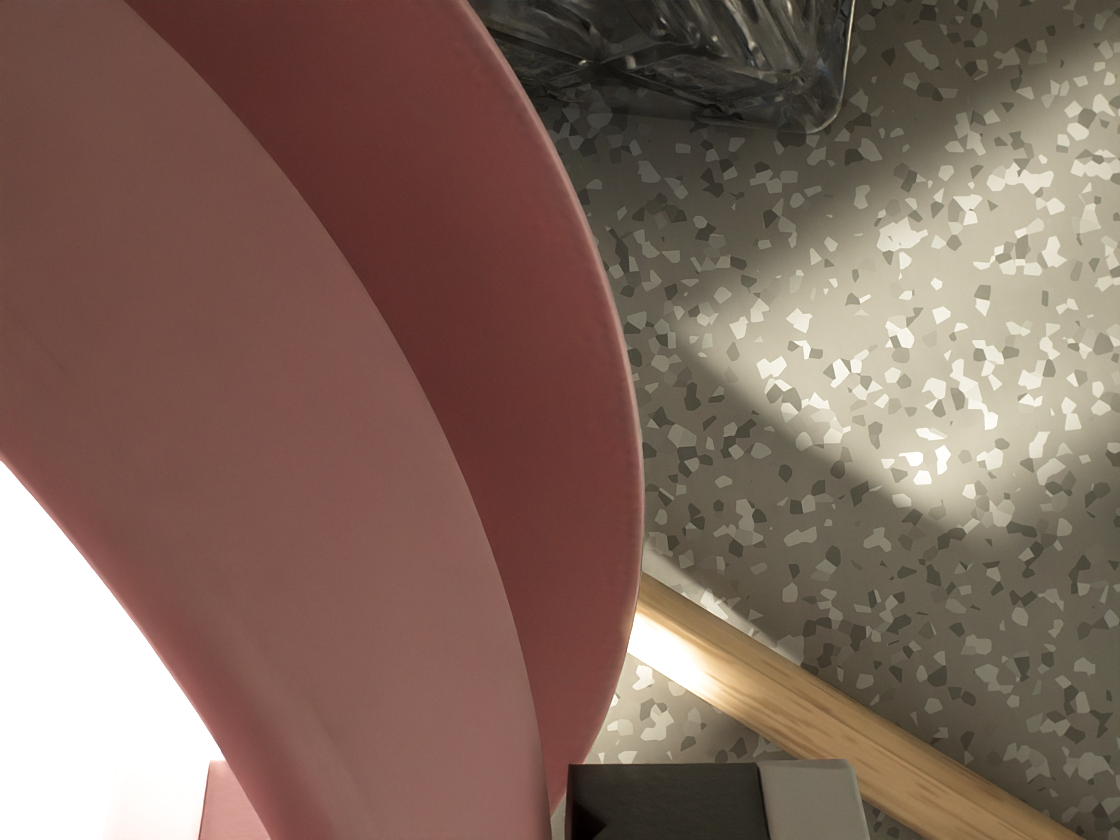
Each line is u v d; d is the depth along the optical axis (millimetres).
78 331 95
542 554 158
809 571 401
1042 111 398
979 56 401
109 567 94
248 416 101
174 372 99
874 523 399
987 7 401
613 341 150
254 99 145
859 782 384
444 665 110
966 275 399
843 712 385
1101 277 395
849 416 401
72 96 103
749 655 388
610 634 161
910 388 399
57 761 169
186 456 97
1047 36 399
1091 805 389
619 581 159
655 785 130
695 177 409
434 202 147
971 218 399
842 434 401
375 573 106
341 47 143
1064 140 397
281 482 102
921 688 396
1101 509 392
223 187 108
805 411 402
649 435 407
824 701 386
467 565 116
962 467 397
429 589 110
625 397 152
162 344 99
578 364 151
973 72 401
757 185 407
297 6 142
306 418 105
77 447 93
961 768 385
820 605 400
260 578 99
